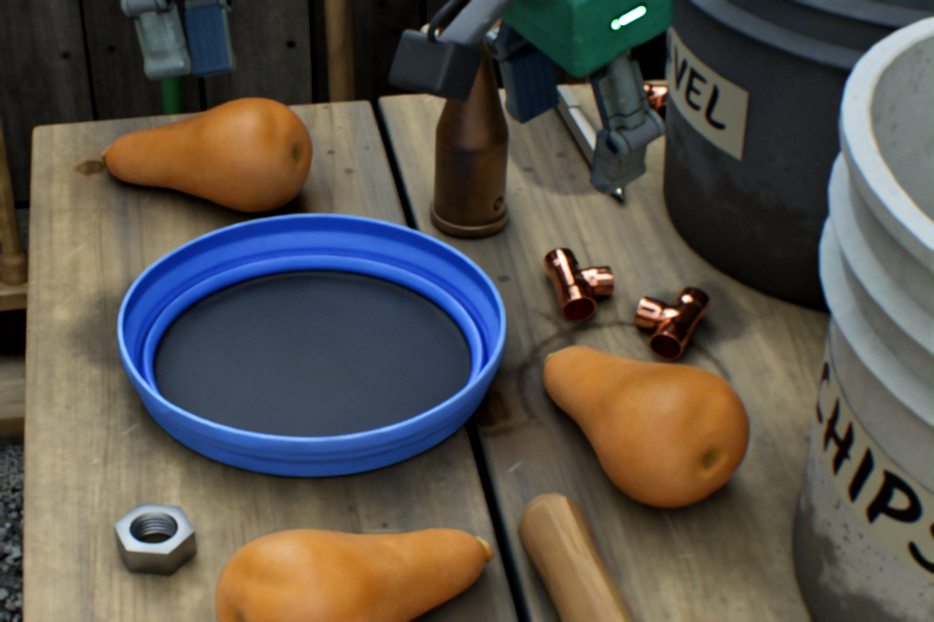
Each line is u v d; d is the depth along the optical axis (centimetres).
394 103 99.9
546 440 75.7
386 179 93.4
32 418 78.8
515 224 89.3
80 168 95.9
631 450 68.5
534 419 76.9
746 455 74.0
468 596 68.4
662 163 93.5
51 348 82.9
